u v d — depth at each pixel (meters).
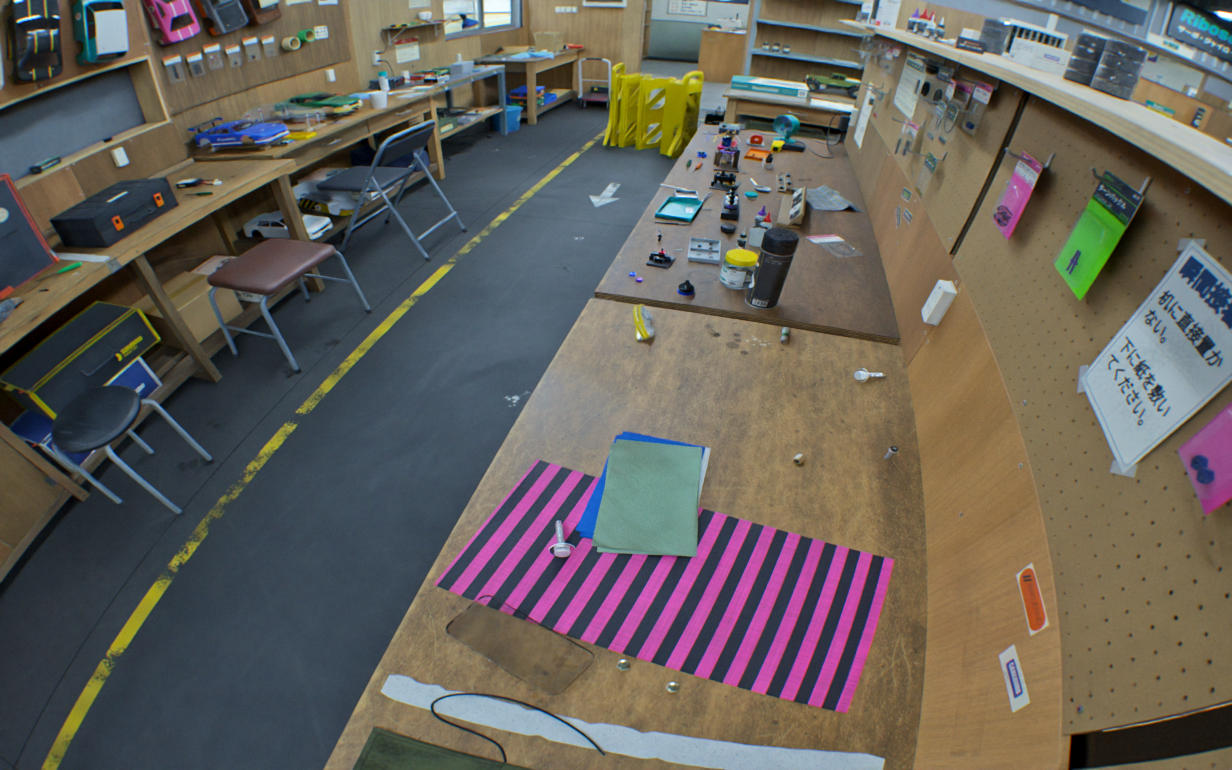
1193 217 0.328
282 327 2.242
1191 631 0.242
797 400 0.963
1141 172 0.397
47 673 1.002
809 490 0.813
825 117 3.087
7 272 1.182
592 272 2.610
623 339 1.080
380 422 1.842
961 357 0.800
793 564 0.713
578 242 2.841
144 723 0.965
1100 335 0.462
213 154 2.129
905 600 0.665
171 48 1.748
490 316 2.319
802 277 1.289
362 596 1.351
